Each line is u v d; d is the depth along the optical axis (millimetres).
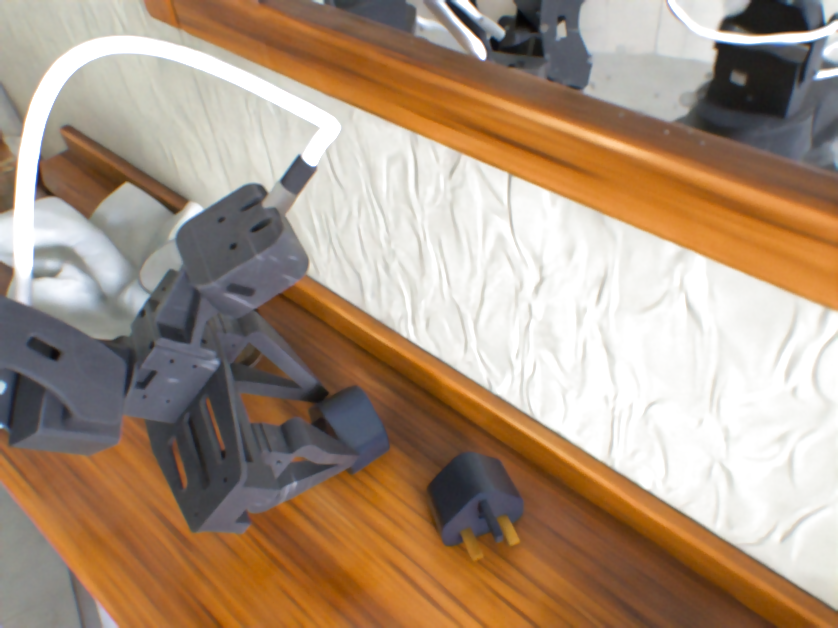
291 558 414
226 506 321
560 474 429
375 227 439
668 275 300
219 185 565
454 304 428
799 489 320
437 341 468
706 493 366
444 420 475
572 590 390
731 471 343
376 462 455
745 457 331
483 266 386
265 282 311
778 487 328
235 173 532
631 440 384
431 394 491
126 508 445
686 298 300
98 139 699
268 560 414
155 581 411
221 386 340
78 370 301
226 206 324
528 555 405
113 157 679
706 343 307
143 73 542
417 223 405
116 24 526
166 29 478
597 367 368
